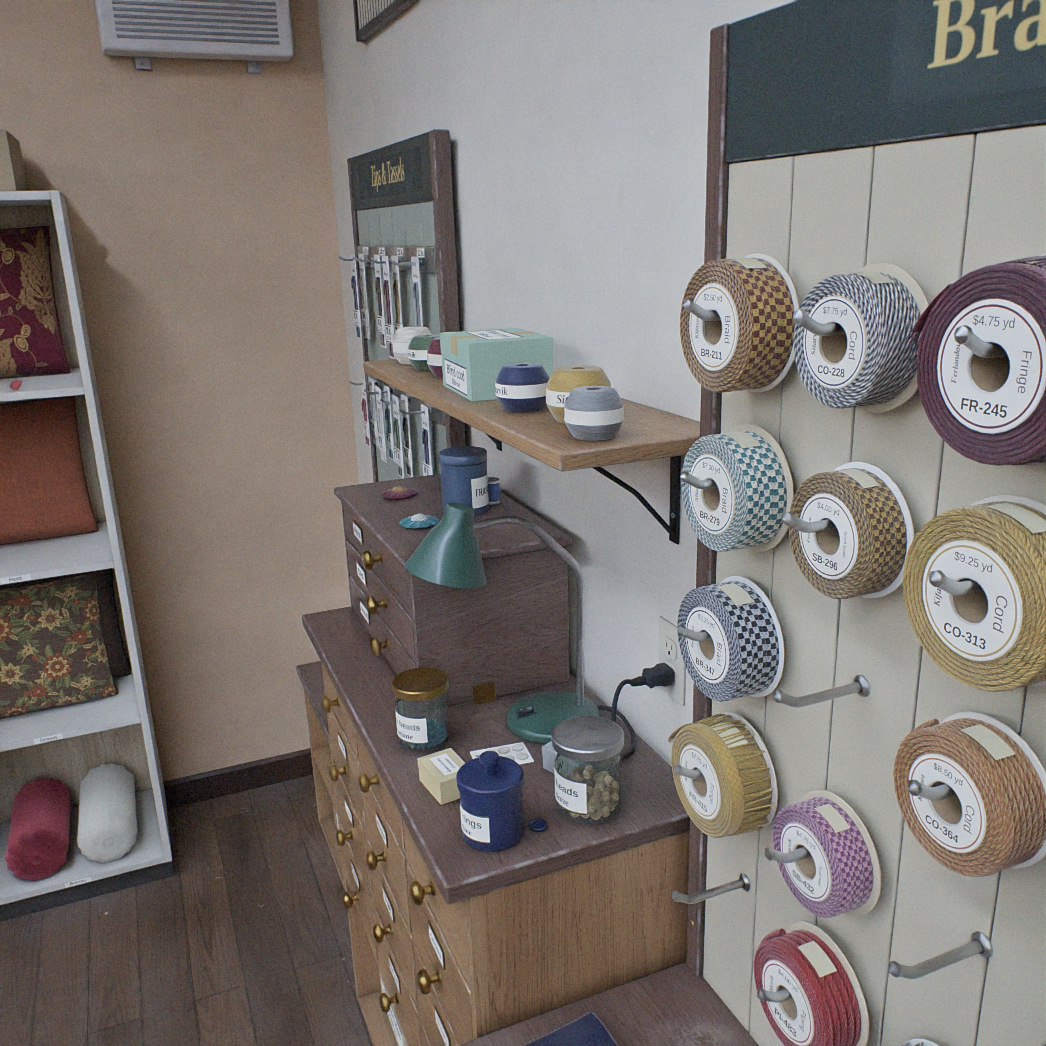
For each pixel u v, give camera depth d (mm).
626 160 1286
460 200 1898
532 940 1221
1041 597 632
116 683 2864
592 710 1507
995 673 678
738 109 944
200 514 3002
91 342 2749
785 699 863
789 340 889
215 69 2688
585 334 1475
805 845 934
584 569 1607
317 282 2953
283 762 3329
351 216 2741
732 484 940
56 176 2606
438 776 1305
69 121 2583
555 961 1247
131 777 3028
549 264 1559
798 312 759
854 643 906
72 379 2510
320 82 2804
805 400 921
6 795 2975
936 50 716
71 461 2692
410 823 1272
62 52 2536
